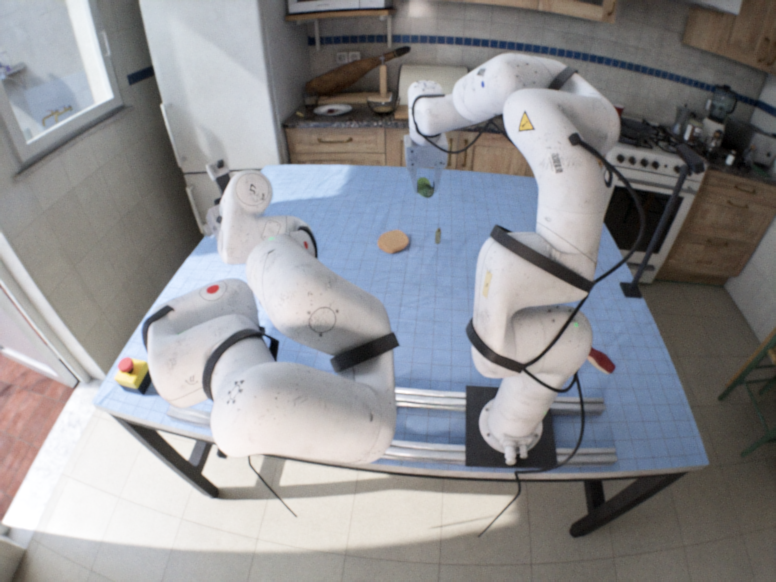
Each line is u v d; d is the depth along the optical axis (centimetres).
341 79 181.1
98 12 117.4
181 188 214.7
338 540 116.8
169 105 151.4
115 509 115.3
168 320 47.8
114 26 128.9
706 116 185.1
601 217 40.6
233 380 32.8
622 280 107.1
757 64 131.0
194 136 164.5
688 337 183.2
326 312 36.1
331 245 118.8
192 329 43.8
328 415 30.6
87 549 101.0
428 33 181.8
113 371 80.9
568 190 39.0
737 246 185.2
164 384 39.4
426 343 89.9
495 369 47.3
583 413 51.7
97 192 144.8
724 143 182.2
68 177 125.5
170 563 103.9
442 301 100.3
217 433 29.0
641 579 98.7
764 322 175.1
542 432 68.2
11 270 109.6
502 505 125.8
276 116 162.9
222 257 54.9
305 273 36.1
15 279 113.3
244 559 109.0
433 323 94.6
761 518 104.8
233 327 44.1
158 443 92.8
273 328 93.1
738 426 139.0
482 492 130.0
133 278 178.2
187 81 144.7
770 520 103.1
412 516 123.9
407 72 179.9
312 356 86.8
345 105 179.6
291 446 29.0
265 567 107.7
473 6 168.5
